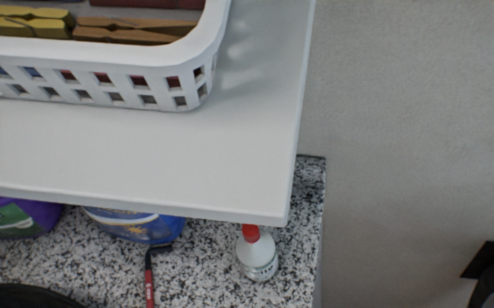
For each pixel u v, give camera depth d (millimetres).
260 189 332
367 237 1005
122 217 713
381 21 521
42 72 318
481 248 964
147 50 276
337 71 596
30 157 351
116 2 380
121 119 356
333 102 648
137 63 276
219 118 351
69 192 341
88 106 361
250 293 754
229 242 782
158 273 774
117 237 797
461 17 501
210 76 335
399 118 658
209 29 278
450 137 678
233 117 350
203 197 333
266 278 748
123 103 347
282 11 376
